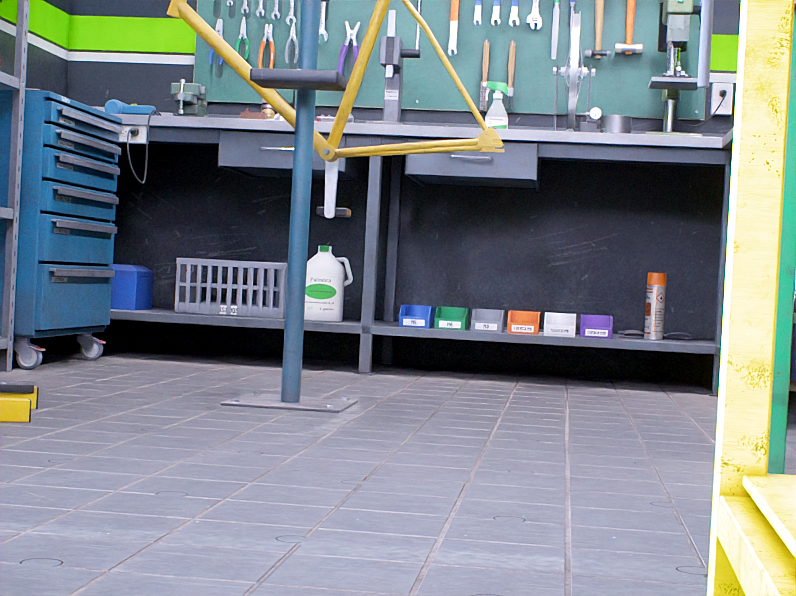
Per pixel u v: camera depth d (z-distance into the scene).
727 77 5.095
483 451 2.699
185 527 1.741
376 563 1.584
